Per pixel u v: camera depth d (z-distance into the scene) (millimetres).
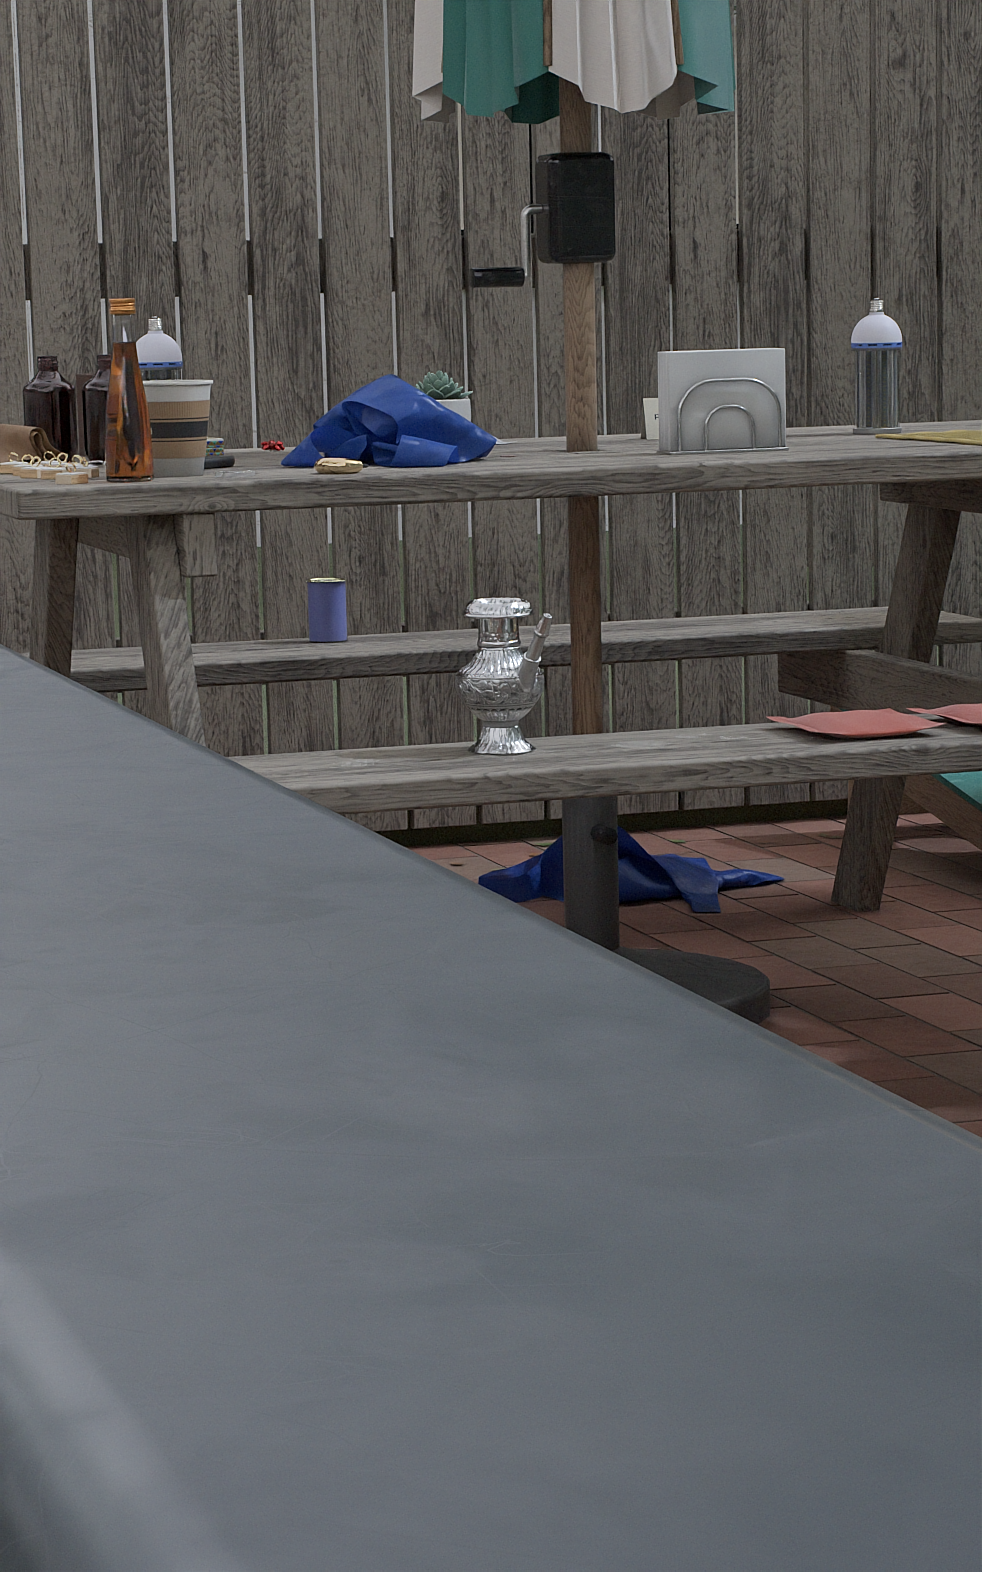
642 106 4254
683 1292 245
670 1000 342
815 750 3854
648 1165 280
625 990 347
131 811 470
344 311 5724
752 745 3905
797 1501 204
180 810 470
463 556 5838
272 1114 300
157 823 459
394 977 356
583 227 4403
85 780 500
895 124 5949
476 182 5757
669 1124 293
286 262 5686
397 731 5847
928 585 4954
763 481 4170
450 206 5750
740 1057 317
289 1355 233
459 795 3732
